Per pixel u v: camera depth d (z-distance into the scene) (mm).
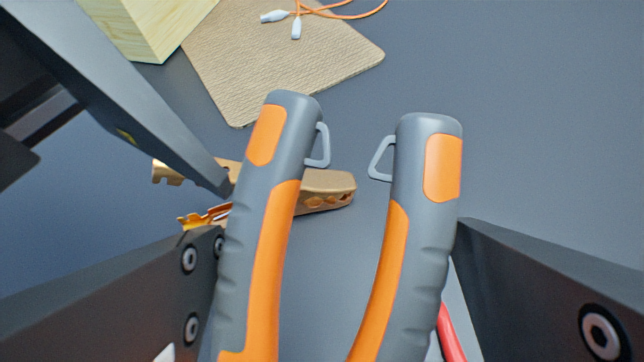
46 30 88
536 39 383
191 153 106
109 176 315
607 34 377
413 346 80
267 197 89
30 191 313
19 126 120
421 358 81
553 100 323
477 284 79
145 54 410
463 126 313
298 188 99
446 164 85
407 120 88
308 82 367
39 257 269
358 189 281
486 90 340
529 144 293
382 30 423
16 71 107
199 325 83
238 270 87
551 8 419
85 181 314
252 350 85
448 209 84
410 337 80
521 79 345
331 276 238
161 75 408
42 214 295
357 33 417
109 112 109
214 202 286
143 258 65
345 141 315
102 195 302
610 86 327
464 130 310
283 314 225
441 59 377
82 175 319
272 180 90
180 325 74
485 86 343
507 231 77
